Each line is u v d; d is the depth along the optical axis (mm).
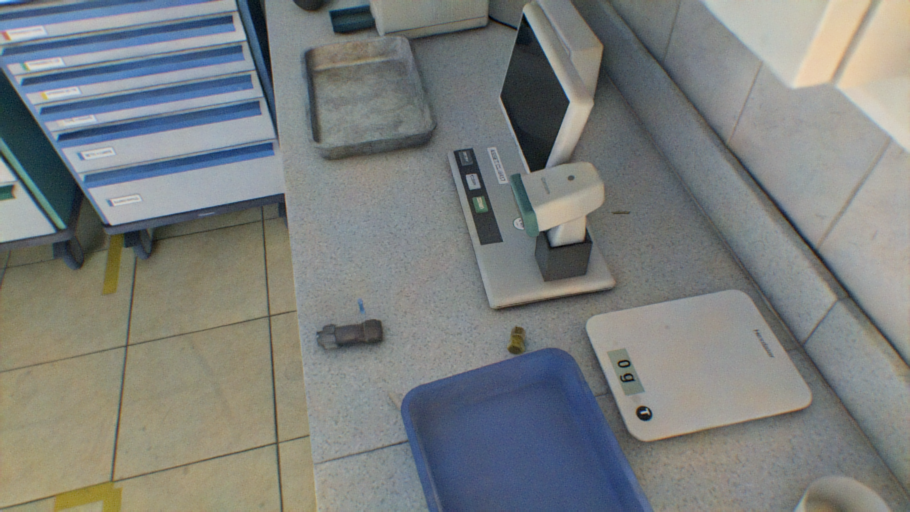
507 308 822
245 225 2175
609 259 871
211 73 1633
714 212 897
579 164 727
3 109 1697
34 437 1689
